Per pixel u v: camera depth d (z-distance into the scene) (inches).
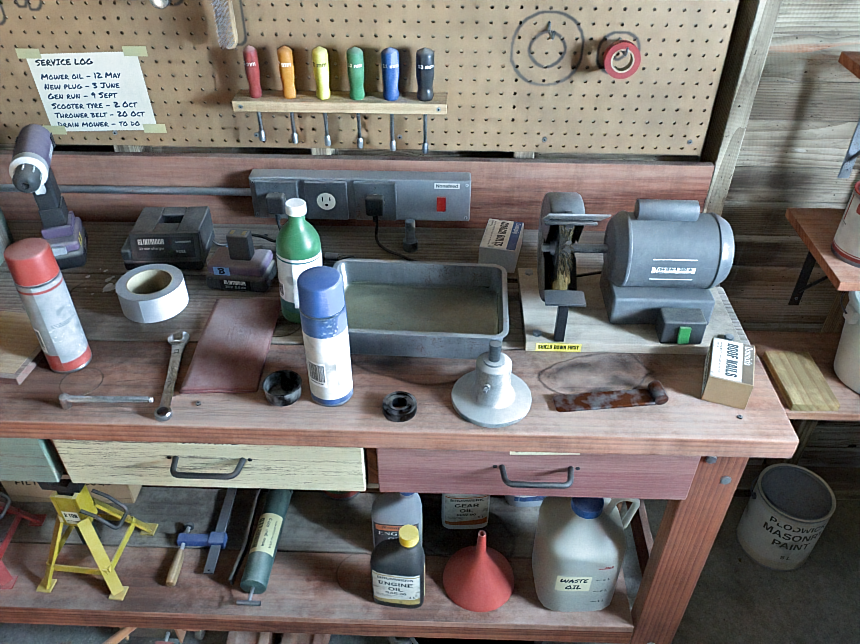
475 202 58.52
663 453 42.44
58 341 44.13
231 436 42.67
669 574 53.65
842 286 50.82
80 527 58.22
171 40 51.07
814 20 53.43
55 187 52.97
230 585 61.25
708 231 45.21
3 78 53.13
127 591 60.74
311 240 46.25
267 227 59.80
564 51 50.73
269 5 49.41
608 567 55.18
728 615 70.91
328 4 49.26
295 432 42.28
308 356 41.54
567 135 54.60
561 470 45.60
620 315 47.99
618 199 57.95
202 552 63.76
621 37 50.01
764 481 73.17
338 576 61.98
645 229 45.31
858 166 60.63
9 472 47.44
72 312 44.23
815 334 66.58
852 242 51.51
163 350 47.51
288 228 45.90
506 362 42.12
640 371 46.09
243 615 59.17
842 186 61.70
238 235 50.80
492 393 42.38
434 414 43.04
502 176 57.01
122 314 50.52
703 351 47.15
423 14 49.48
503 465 45.35
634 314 47.90
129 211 60.02
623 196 57.77
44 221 53.52
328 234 58.97
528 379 45.47
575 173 56.65
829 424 79.67
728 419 42.80
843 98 56.92
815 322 70.92
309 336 40.31
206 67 52.20
